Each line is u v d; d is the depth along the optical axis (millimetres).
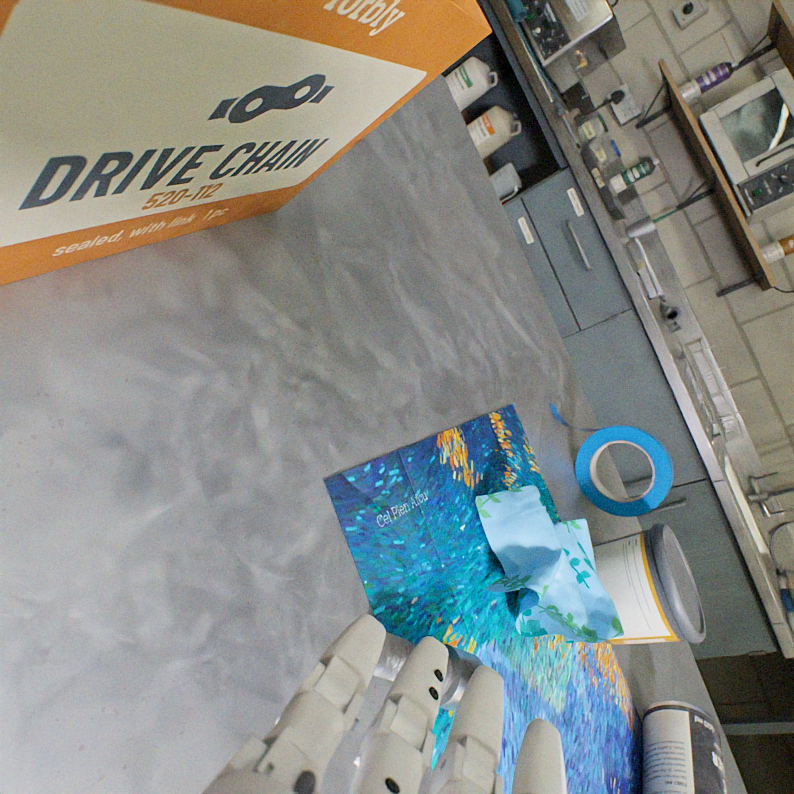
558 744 142
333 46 162
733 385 2069
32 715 142
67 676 153
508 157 2445
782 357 1962
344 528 268
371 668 131
